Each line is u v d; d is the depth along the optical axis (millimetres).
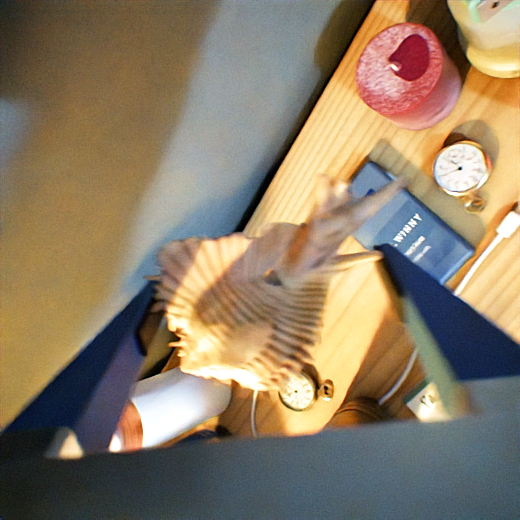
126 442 446
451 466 52
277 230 126
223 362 126
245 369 129
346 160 481
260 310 127
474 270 415
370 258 127
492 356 85
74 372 108
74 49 293
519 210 392
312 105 529
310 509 51
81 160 351
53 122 315
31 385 485
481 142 410
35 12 264
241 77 417
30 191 336
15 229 348
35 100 296
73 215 379
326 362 506
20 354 442
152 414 475
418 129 434
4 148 302
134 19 309
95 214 396
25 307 407
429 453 54
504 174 401
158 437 481
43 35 275
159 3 315
